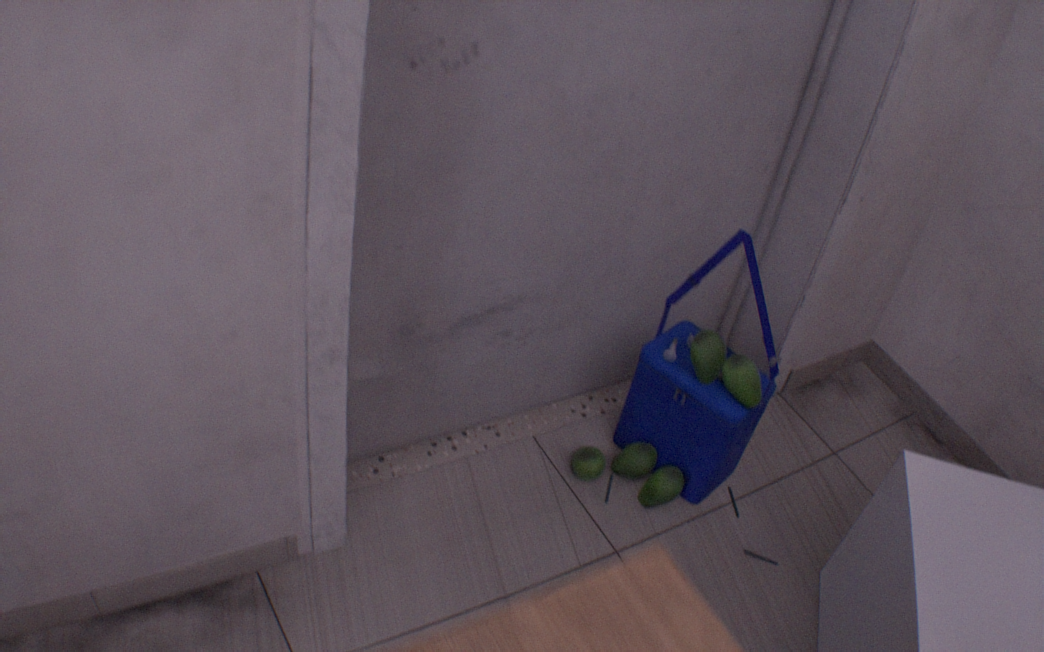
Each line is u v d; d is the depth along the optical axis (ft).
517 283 4.835
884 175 5.086
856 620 4.127
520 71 3.886
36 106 2.343
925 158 5.227
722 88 4.616
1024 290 5.193
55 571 3.688
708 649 1.149
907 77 4.492
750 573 4.940
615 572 1.234
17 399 2.988
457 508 5.021
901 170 5.158
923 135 5.032
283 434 3.902
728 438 4.883
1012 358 5.390
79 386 3.120
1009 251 5.241
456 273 4.546
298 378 3.722
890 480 4.306
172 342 3.237
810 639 4.610
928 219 5.802
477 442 5.444
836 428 6.036
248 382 3.584
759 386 4.781
